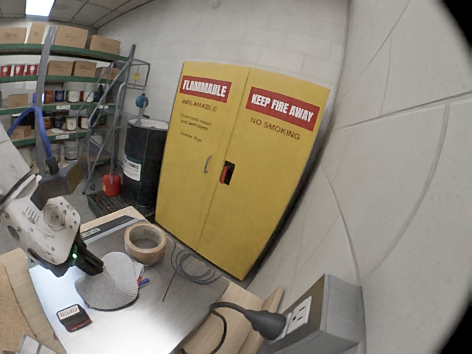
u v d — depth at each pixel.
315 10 0.867
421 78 0.071
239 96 1.027
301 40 1.047
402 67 0.112
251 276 1.464
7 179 0.101
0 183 0.093
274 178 1.023
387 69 0.169
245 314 0.149
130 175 1.653
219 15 1.351
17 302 0.146
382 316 0.054
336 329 0.071
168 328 0.216
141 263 0.321
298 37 1.051
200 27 1.502
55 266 0.138
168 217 1.638
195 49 1.604
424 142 0.075
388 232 0.105
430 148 0.065
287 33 1.088
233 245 1.289
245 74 0.969
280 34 1.123
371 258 0.115
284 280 0.416
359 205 0.204
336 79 0.994
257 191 1.102
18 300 0.153
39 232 0.126
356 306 0.088
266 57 1.258
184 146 1.352
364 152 0.252
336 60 0.943
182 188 1.454
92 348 0.132
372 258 0.113
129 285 0.255
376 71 0.229
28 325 0.123
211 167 1.256
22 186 0.119
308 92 0.802
